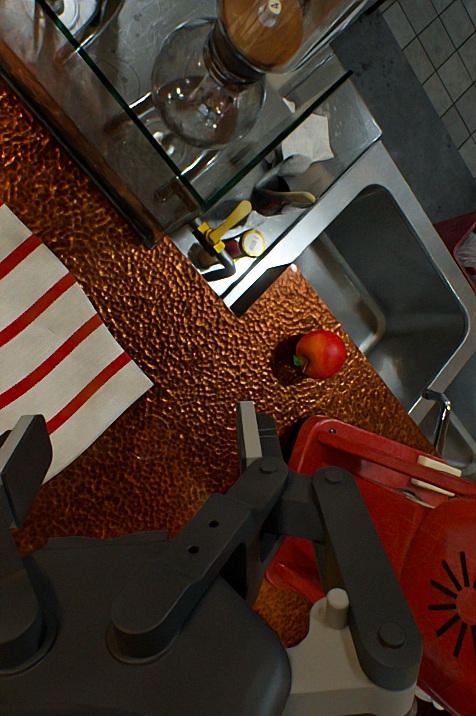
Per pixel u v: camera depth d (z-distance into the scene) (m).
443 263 1.011
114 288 0.531
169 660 0.095
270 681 0.092
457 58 2.071
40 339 0.502
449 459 1.418
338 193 0.894
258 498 0.133
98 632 0.101
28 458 0.167
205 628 0.101
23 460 0.163
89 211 0.515
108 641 0.098
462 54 2.082
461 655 0.370
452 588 0.395
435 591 0.407
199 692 0.089
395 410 0.706
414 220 0.972
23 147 0.486
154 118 0.549
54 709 0.065
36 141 0.490
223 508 0.123
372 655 0.093
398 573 0.451
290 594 0.649
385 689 0.095
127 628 0.092
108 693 0.090
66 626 0.102
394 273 1.118
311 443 0.601
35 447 0.174
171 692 0.090
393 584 0.107
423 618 0.408
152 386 0.555
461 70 2.085
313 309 0.638
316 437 0.603
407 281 1.108
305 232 0.870
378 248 1.092
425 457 0.664
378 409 0.692
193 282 0.568
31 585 0.102
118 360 0.536
